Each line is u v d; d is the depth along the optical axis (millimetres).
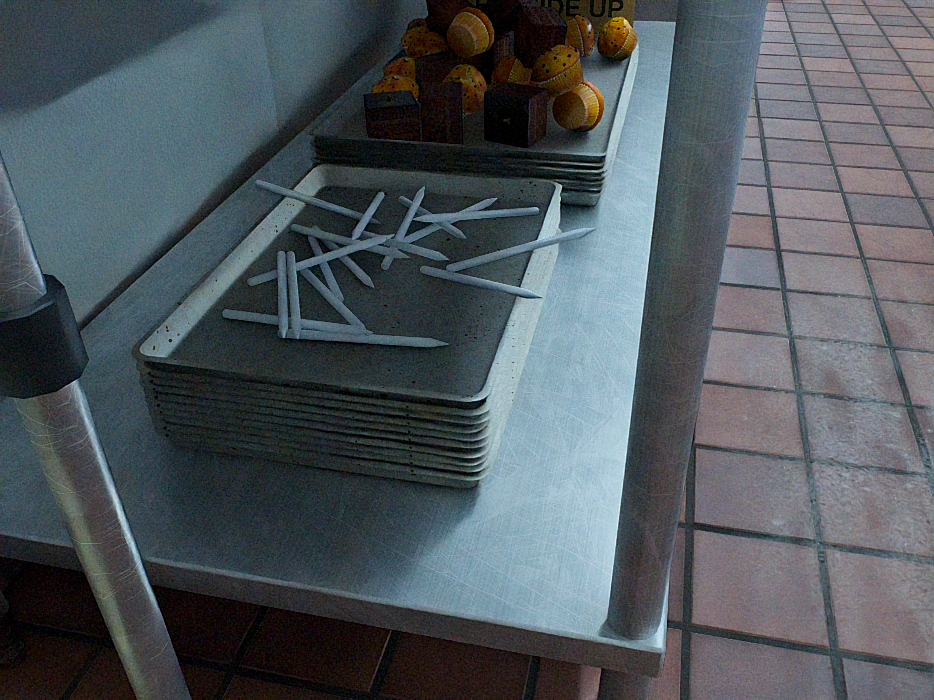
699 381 501
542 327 984
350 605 675
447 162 1253
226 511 747
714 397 1260
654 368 493
